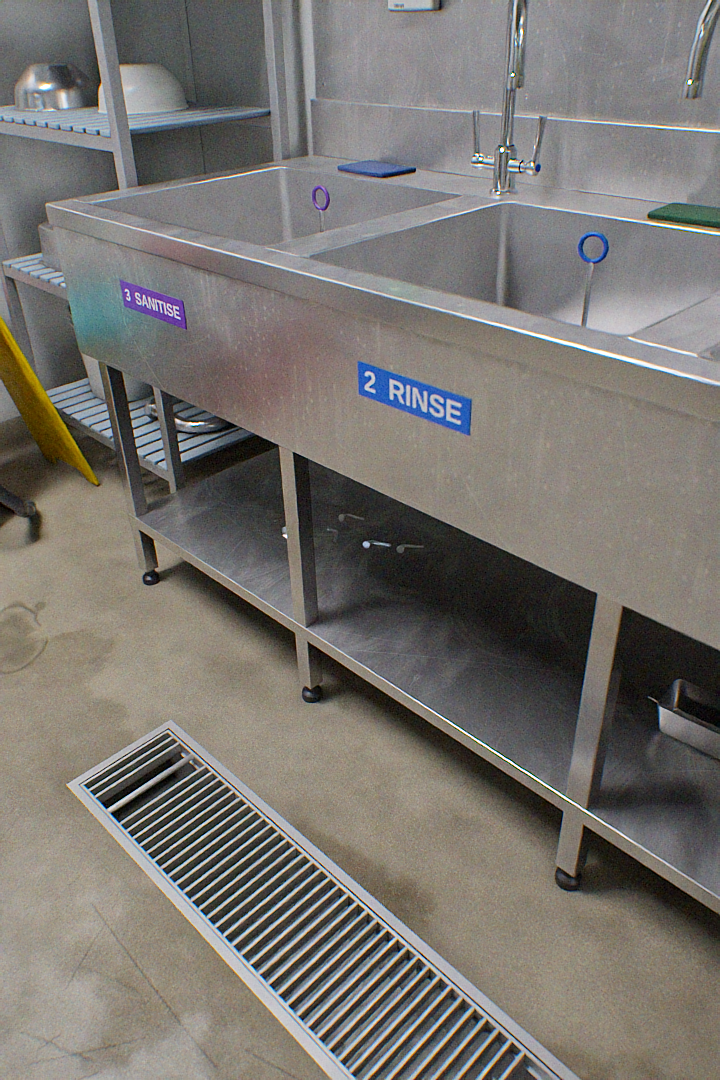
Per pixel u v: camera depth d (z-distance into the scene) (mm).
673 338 913
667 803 1254
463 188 1638
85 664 1859
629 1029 1177
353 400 1214
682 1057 1144
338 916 1420
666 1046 1157
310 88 1986
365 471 1259
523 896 1354
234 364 1394
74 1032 1195
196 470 2611
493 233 1539
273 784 1561
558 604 1666
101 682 1808
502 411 1022
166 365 1555
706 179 1411
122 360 1670
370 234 1346
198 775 1596
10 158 2406
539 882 1374
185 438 2303
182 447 2253
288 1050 1166
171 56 2297
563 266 1497
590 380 909
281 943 1313
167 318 1484
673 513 908
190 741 1656
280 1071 1144
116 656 1879
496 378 1009
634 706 1425
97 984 1252
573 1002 1210
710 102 1377
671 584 946
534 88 1584
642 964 1254
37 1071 1152
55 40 2375
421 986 1297
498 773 1568
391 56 1784
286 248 1286
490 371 1011
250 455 2686
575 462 974
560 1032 1176
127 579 2128
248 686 1785
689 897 1344
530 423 999
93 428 2376
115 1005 1225
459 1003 1218
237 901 1379
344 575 1770
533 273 1546
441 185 1669
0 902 1371
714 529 880
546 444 994
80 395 2572
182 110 2025
